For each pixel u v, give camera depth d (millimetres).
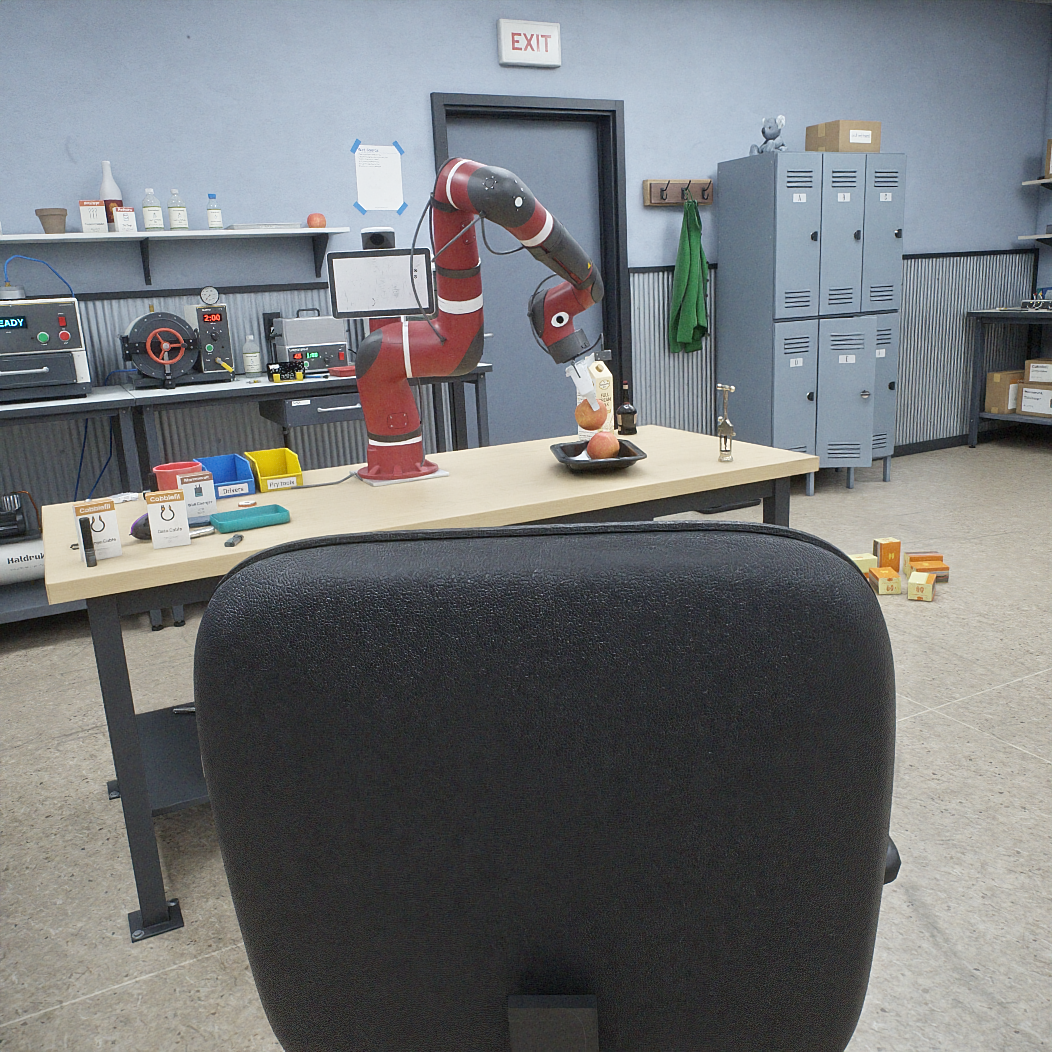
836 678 636
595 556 624
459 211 2104
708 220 5221
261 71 4046
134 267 3973
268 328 4220
